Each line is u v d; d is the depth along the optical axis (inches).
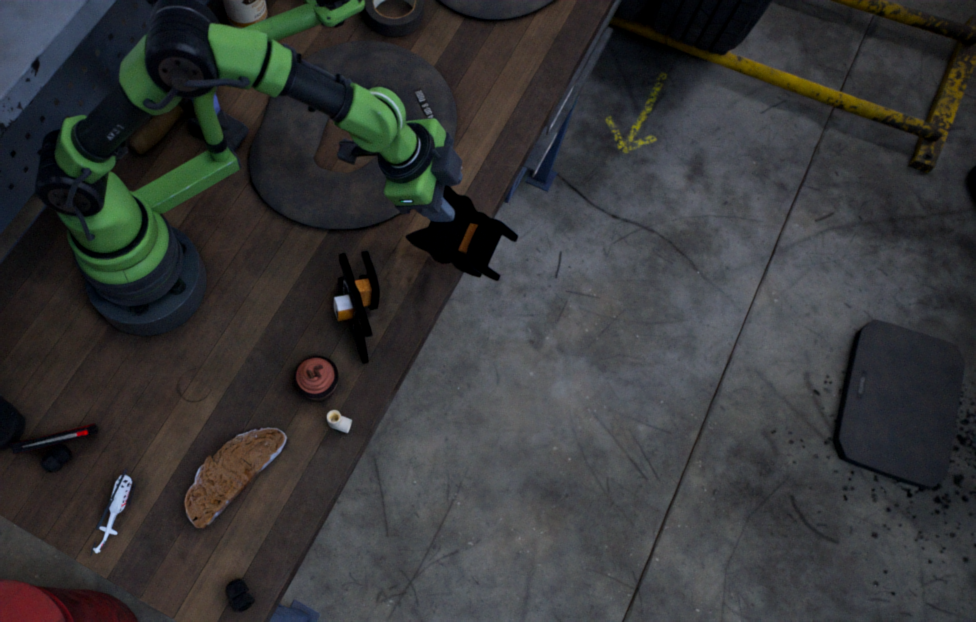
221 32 23.69
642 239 80.58
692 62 88.72
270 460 37.70
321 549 69.75
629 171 83.61
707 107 86.45
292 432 38.50
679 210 81.76
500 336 76.91
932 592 67.61
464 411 74.18
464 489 71.49
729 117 85.91
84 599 59.54
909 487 70.88
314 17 31.74
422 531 70.18
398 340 40.18
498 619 67.35
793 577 68.20
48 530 36.96
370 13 46.81
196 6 23.49
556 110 50.03
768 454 72.19
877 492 70.76
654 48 89.55
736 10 69.90
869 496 70.64
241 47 23.75
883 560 68.61
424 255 41.95
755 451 72.31
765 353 75.80
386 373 39.54
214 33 23.60
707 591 67.89
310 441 38.32
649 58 89.05
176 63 23.34
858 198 81.88
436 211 31.20
